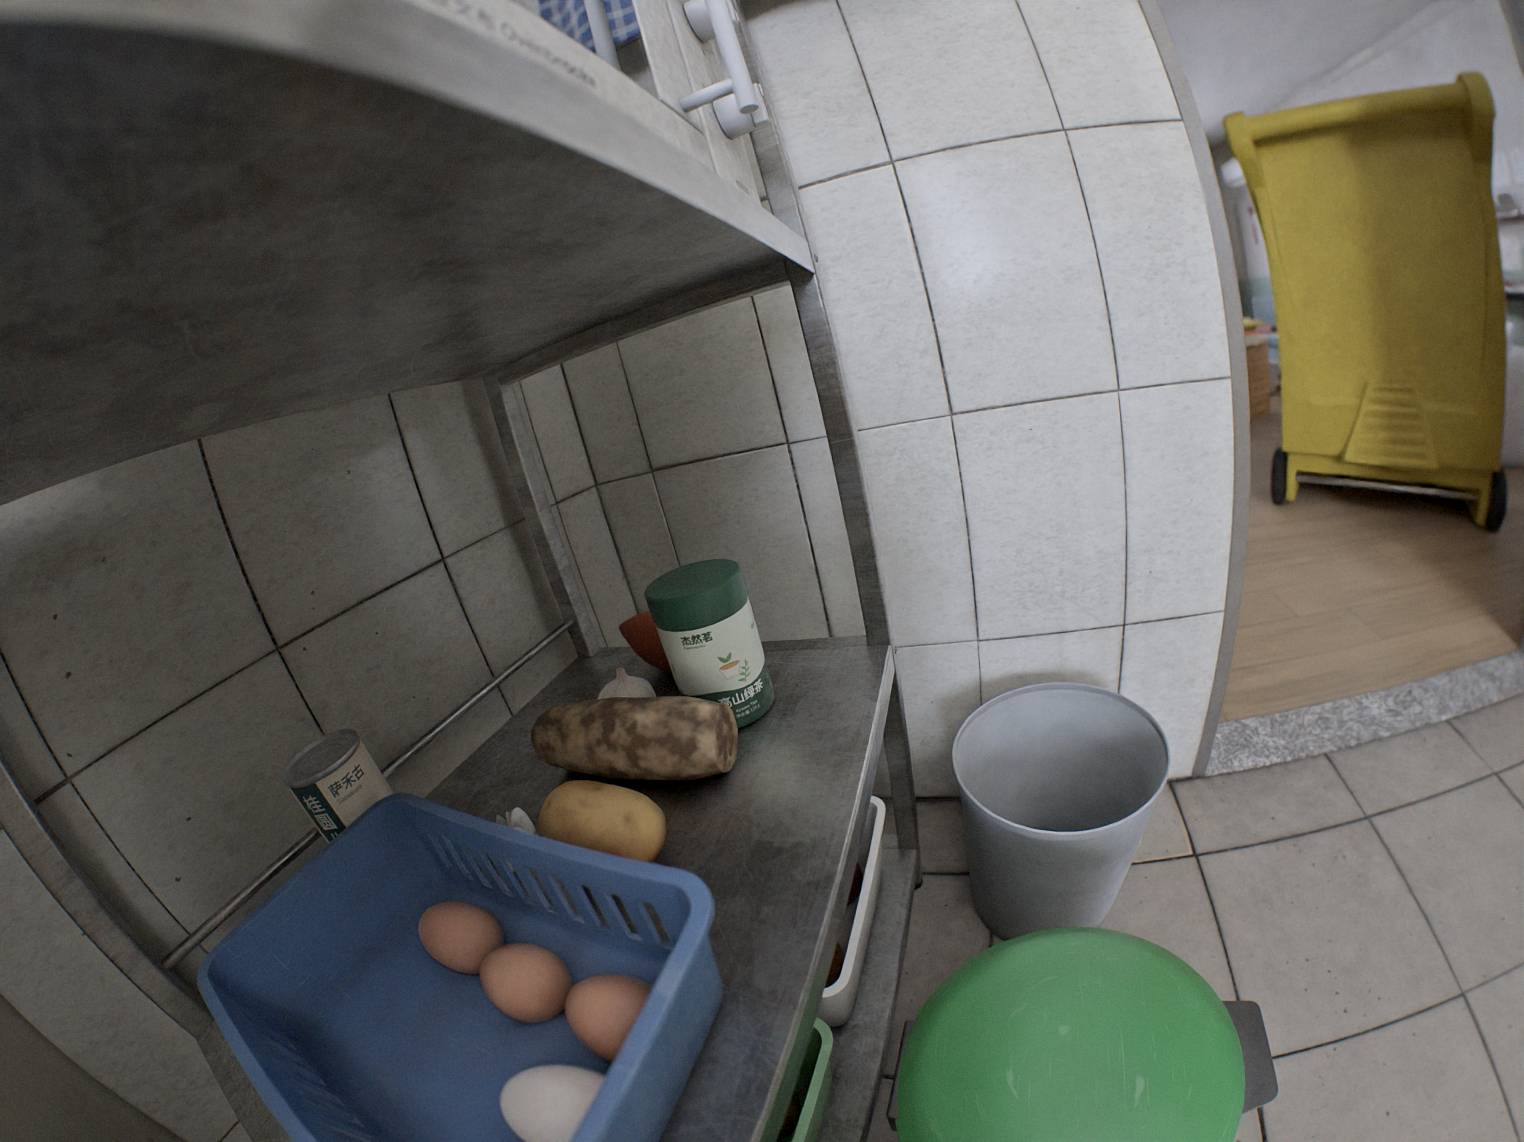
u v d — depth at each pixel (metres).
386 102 0.084
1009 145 0.434
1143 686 0.593
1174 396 0.468
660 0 0.232
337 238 0.136
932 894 0.607
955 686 0.691
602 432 0.731
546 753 0.396
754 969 0.218
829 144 0.496
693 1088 0.159
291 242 0.122
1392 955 0.211
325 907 0.223
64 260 0.055
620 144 0.140
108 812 0.171
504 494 0.597
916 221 0.502
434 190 0.137
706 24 0.273
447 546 0.512
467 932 0.221
